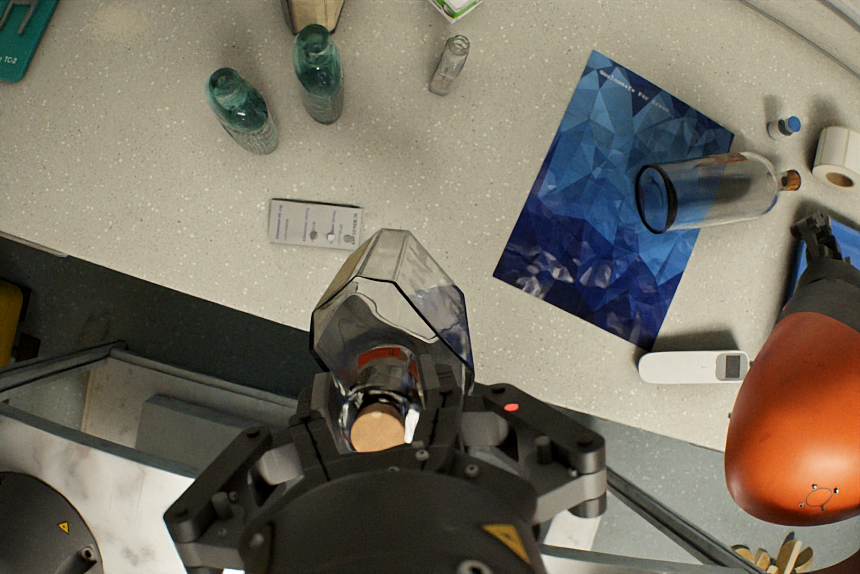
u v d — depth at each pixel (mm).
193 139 656
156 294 1511
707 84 737
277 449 219
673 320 738
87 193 641
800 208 760
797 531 1791
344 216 676
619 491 1423
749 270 751
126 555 731
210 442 1297
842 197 771
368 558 112
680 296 738
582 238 718
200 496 185
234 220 666
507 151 704
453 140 695
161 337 1516
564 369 720
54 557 638
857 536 1840
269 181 670
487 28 697
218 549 172
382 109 684
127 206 649
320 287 681
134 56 643
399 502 129
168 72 649
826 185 763
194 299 1525
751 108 746
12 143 624
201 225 661
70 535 683
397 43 683
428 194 693
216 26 655
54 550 644
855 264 774
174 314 1519
